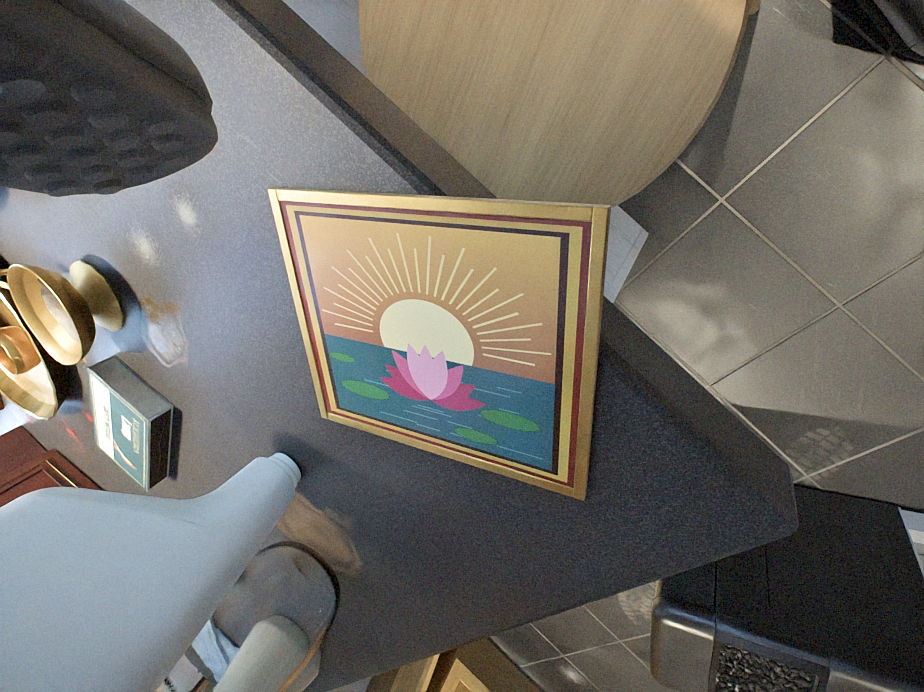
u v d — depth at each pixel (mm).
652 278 1063
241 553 263
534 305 177
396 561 310
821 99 806
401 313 209
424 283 196
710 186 935
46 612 202
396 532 295
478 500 246
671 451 182
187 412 355
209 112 52
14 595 202
